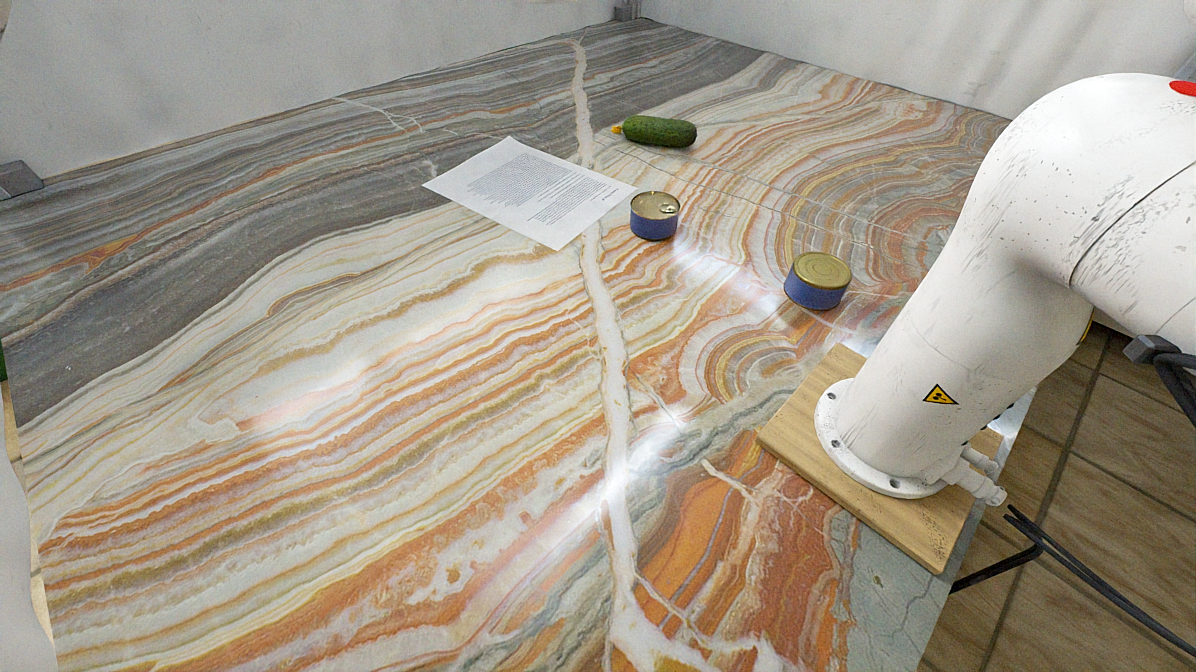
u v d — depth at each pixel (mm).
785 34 1180
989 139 894
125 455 433
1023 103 933
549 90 1037
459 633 340
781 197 746
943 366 312
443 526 392
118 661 327
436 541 384
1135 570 1031
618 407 474
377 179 771
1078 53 850
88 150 788
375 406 472
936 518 389
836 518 400
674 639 339
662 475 425
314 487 414
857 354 509
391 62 1047
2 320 547
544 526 393
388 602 353
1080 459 1211
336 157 821
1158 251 195
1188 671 907
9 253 631
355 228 678
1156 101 207
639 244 659
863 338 541
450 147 850
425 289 591
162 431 450
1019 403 482
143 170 784
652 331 546
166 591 357
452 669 326
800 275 557
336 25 940
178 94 824
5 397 1307
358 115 939
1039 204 234
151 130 829
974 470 418
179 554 375
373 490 412
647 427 458
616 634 341
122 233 664
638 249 651
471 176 780
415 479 420
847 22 1073
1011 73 926
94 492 409
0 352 1305
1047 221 232
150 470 423
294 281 599
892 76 1069
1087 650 929
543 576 367
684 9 1331
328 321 551
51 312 557
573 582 364
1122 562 1042
